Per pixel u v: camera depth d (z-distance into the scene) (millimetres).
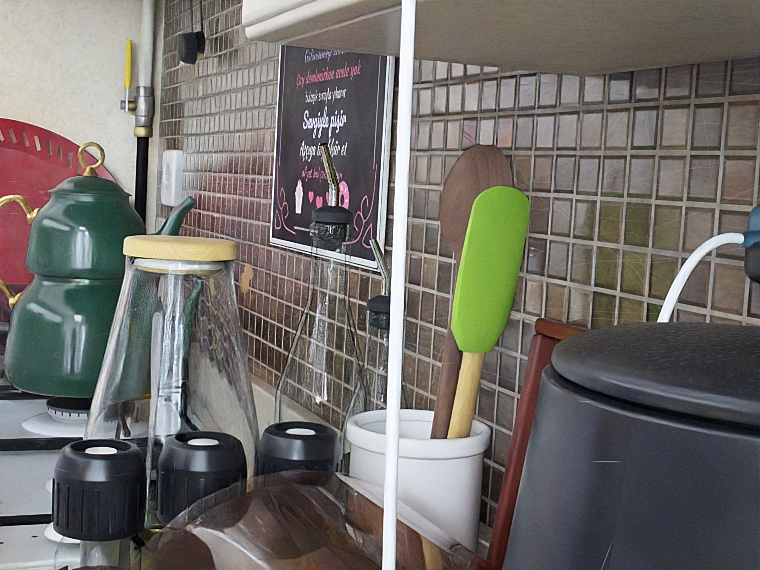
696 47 480
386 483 290
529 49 524
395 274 284
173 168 1574
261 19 523
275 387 1154
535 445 228
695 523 187
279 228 1132
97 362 1097
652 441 194
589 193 622
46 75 1663
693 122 539
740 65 508
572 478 209
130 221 1134
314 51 1042
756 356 204
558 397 219
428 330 814
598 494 202
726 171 516
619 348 218
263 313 1198
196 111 1504
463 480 639
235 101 1320
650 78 572
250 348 1242
